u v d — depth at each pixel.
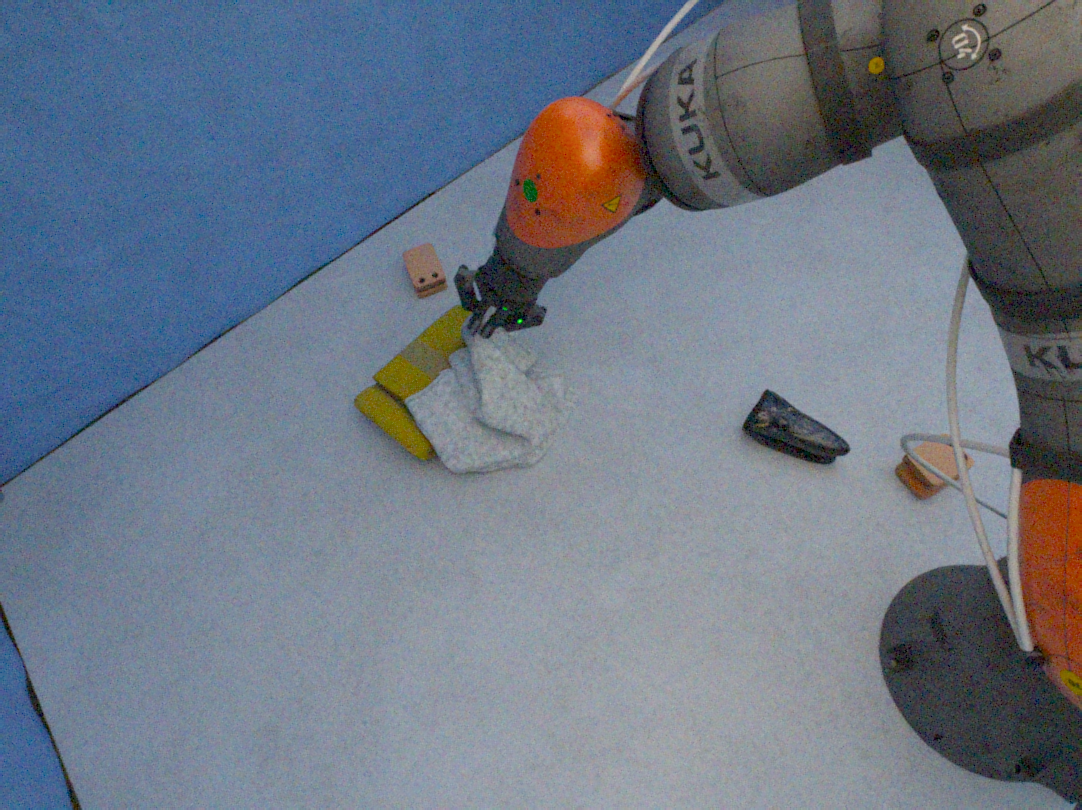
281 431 1.067
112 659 0.904
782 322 1.072
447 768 0.794
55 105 0.816
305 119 1.048
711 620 0.849
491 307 0.954
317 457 1.035
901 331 1.039
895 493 0.908
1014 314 0.425
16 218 0.858
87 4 0.774
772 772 0.756
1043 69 0.320
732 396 1.012
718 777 0.760
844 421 0.971
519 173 0.670
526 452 0.961
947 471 0.874
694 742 0.781
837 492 0.918
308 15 0.955
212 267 1.094
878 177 1.213
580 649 0.848
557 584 0.894
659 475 0.959
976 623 0.650
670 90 0.520
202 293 1.114
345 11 0.987
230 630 0.909
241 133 0.997
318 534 0.968
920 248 1.119
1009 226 0.379
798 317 1.073
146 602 0.942
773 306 1.090
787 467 0.944
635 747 0.785
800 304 1.086
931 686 0.720
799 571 0.869
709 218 1.204
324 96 1.047
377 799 0.785
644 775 0.769
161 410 1.114
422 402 0.983
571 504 0.951
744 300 1.102
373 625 0.892
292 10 0.936
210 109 0.946
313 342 1.154
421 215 1.288
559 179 0.632
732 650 0.828
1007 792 0.721
